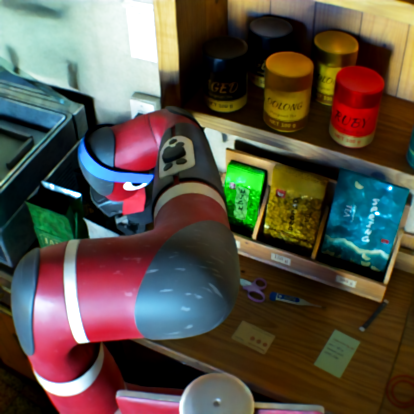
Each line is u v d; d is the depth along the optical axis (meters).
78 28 1.380
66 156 1.482
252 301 1.329
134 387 0.865
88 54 1.425
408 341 1.231
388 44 1.033
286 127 1.016
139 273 0.535
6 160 1.440
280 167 1.306
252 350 1.238
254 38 1.056
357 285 1.305
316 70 1.048
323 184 1.268
